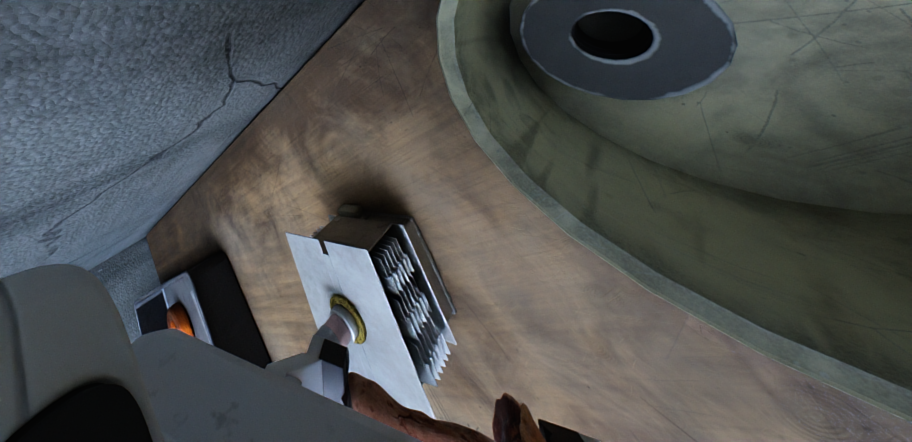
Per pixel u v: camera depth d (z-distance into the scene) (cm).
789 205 12.1
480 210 20.7
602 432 17.0
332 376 11.6
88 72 14.1
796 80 12.0
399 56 24.2
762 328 8.8
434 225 23.1
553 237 18.0
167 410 8.5
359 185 27.8
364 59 26.5
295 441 7.9
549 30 13.9
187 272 42.7
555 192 12.3
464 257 21.7
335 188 29.9
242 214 42.4
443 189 22.4
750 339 8.8
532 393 19.3
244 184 41.6
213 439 7.8
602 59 12.8
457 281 22.1
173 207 60.7
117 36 13.2
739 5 12.8
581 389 17.5
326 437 8.0
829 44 11.4
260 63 25.3
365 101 26.7
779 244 10.8
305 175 32.8
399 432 8.3
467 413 22.2
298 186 33.7
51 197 23.5
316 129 31.2
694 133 13.8
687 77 11.2
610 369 16.6
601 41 15.6
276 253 37.4
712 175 13.5
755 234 11.2
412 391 17.9
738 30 12.8
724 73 13.1
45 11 10.3
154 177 35.9
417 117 23.5
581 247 17.1
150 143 26.0
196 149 36.3
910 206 10.6
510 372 20.1
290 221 35.1
